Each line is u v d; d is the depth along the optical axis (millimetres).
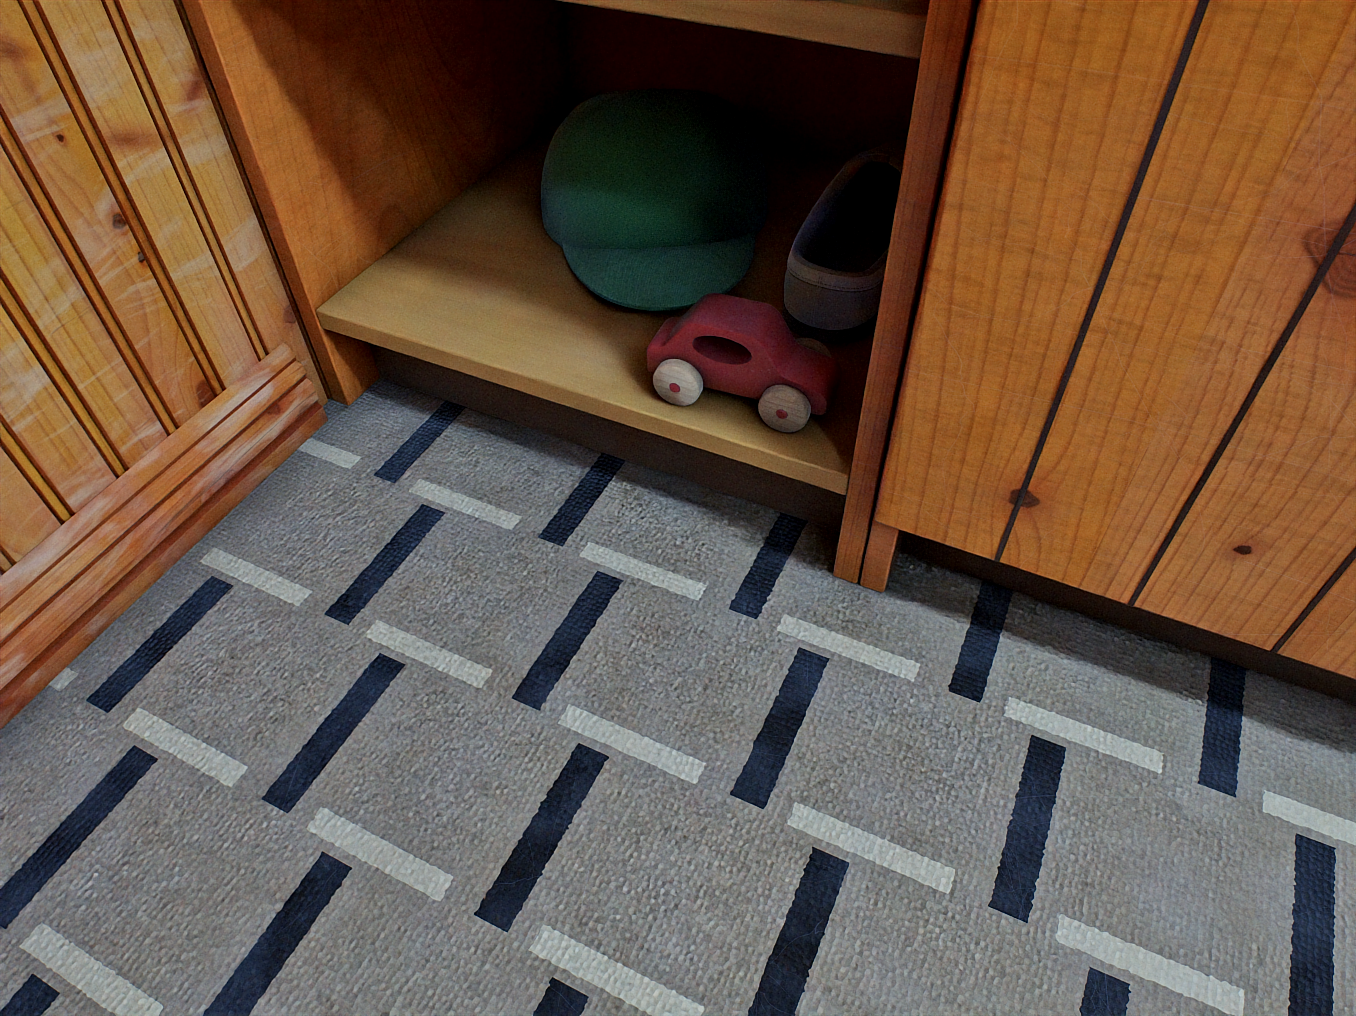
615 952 463
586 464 703
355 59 639
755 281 697
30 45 461
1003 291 404
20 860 496
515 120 836
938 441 480
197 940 467
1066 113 342
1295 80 302
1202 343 380
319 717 557
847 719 551
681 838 503
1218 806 509
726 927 470
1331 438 382
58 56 477
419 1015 443
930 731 545
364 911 478
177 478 624
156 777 530
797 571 629
